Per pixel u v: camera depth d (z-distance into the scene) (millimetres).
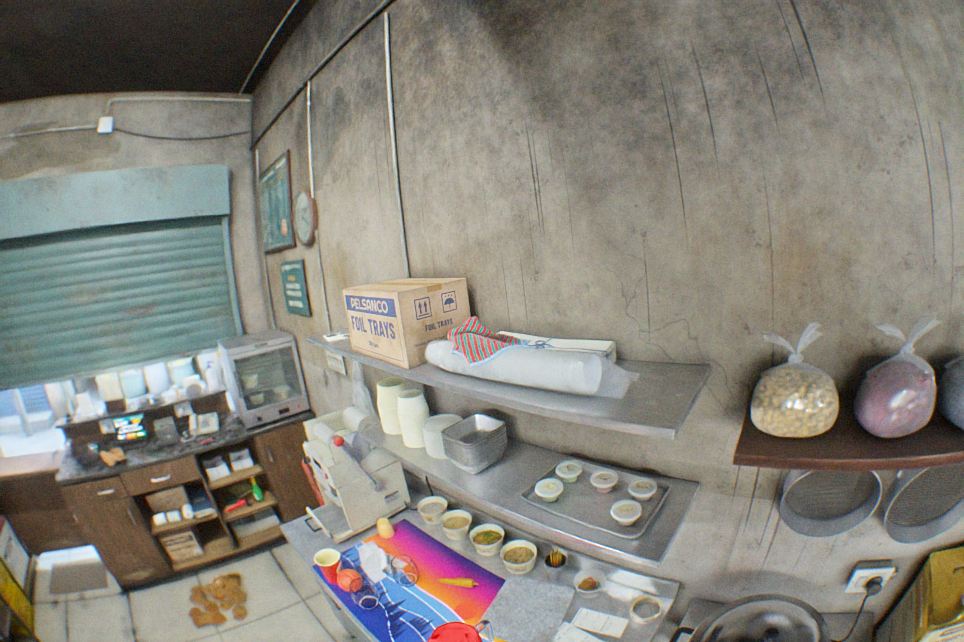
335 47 1517
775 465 392
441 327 998
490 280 1053
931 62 284
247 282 2629
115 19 1101
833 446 355
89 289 1629
